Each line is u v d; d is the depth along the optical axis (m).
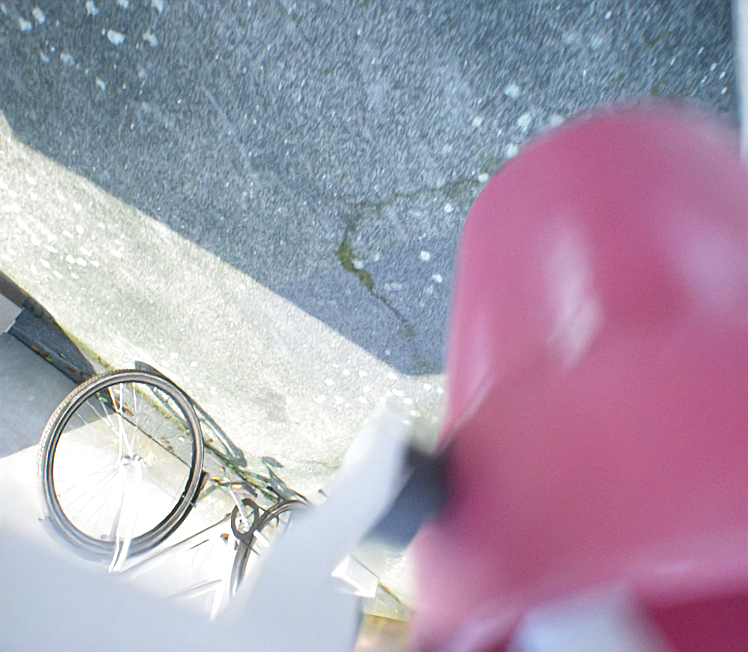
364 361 1.855
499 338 0.120
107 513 2.746
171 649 0.050
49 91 1.326
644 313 0.096
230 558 2.551
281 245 1.524
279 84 1.146
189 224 1.560
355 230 1.405
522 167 0.157
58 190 1.601
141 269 1.794
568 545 0.076
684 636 0.171
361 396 2.040
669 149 0.131
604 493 0.076
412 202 1.288
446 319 1.576
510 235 0.139
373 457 0.092
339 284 1.584
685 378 0.077
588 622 0.091
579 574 0.074
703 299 0.093
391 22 0.990
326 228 1.427
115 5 1.109
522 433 0.089
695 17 0.861
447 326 1.598
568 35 0.929
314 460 2.622
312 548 0.073
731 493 0.067
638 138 0.139
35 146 1.485
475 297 0.141
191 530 3.153
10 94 1.367
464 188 1.219
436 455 0.100
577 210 0.126
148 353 2.234
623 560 0.071
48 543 0.052
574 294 0.109
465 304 0.147
